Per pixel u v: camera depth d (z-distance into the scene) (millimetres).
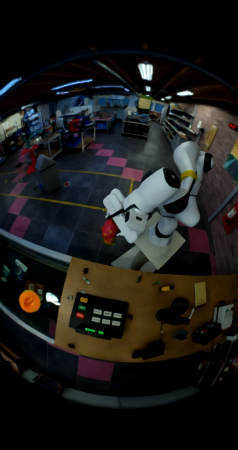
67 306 572
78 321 476
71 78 1265
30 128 3841
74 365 692
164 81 1606
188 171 426
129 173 2837
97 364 789
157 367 784
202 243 2027
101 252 1757
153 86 2285
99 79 1857
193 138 3181
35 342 756
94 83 2253
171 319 429
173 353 427
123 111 6079
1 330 547
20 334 727
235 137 1213
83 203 2195
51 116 5402
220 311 528
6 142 2828
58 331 458
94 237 1869
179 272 1704
